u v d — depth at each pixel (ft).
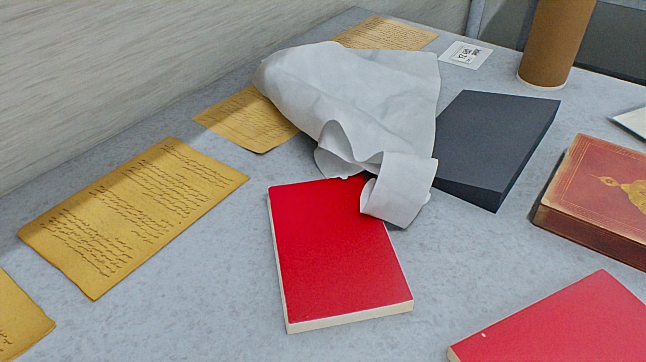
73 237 1.588
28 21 1.645
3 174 1.793
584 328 1.259
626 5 2.456
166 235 1.589
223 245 1.568
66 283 1.462
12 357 1.273
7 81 1.670
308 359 1.261
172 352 1.283
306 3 2.805
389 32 2.783
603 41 4.210
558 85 2.261
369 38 2.726
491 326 1.266
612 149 1.744
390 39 2.711
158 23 2.060
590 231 1.490
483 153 1.795
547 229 1.587
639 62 4.121
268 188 1.699
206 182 1.788
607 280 1.372
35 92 1.763
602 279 1.375
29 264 1.522
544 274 1.457
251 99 2.256
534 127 1.877
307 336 1.312
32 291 1.442
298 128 2.065
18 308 1.385
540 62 2.197
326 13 3.003
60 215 1.668
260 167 1.872
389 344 1.289
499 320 1.280
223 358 1.267
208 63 2.385
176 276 1.475
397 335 1.309
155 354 1.279
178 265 1.508
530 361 1.192
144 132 2.068
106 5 1.843
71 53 1.810
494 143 1.837
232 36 2.440
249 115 2.152
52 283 1.463
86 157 1.940
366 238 1.511
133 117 2.157
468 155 1.803
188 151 1.936
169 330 1.333
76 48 1.818
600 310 1.299
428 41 2.687
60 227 1.624
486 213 1.659
